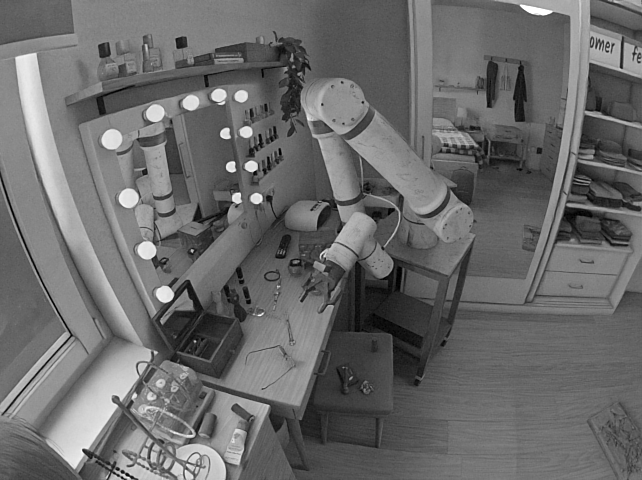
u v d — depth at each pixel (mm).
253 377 844
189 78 895
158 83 766
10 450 193
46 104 448
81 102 535
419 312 1589
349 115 782
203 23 896
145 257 705
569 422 1096
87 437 527
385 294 2212
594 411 1087
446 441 1214
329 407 1050
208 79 996
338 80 732
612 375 1224
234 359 905
